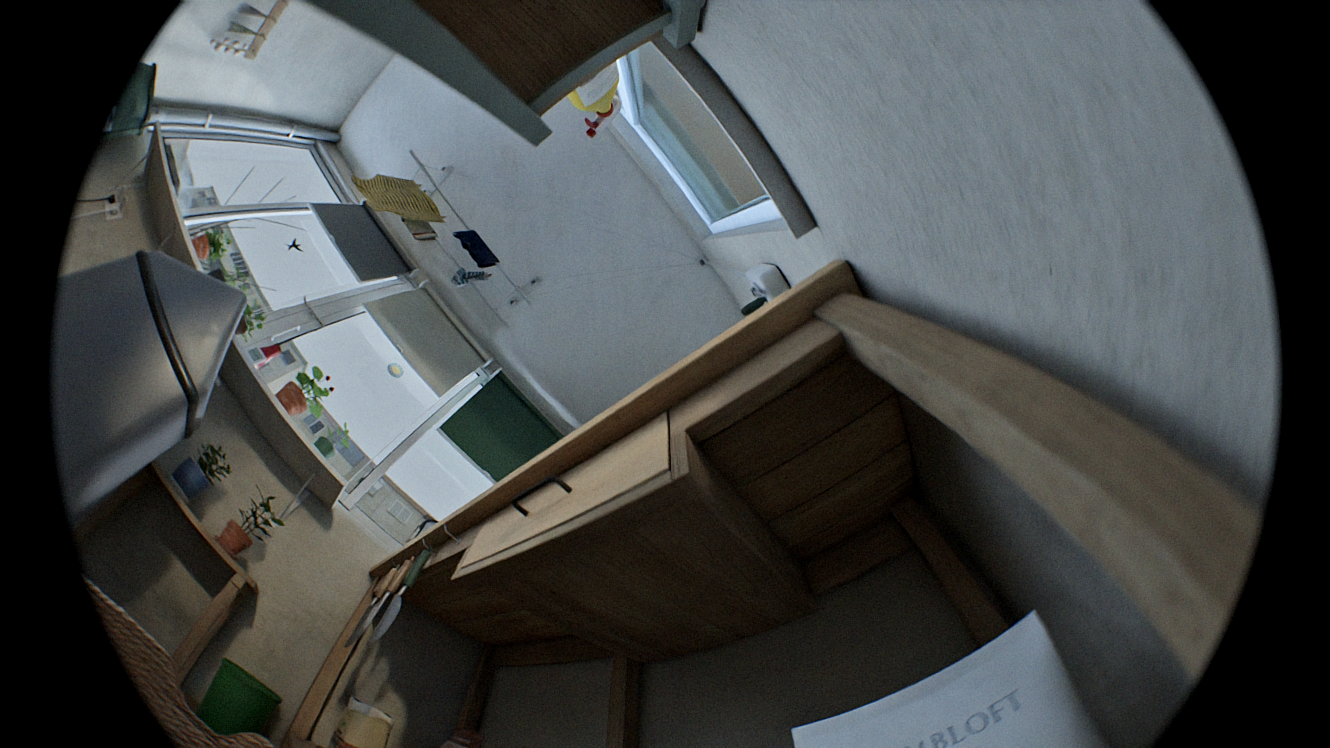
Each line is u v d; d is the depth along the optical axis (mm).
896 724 118
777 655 534
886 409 481
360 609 631
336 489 721
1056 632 157
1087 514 71
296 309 967
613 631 541
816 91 203
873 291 370
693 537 397
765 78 244
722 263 1542
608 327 2221
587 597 473
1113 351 80
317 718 289
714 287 2110
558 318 2185
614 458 447
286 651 356
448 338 1892
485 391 1970
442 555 565
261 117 696
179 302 192
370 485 1014
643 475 365
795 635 552
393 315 1522
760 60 225
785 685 465
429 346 1695
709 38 252
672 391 460
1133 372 67
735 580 450
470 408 1764
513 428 2021
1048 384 116
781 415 480
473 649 930
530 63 256
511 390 2229
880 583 528
